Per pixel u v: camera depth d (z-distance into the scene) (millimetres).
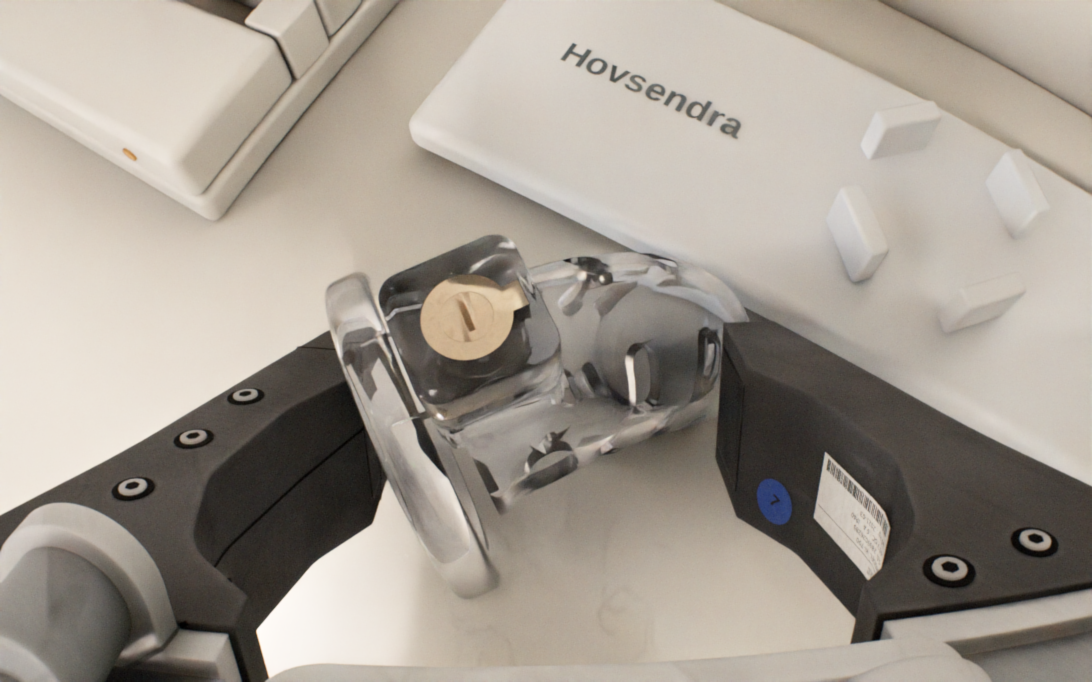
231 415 113
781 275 175
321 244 197
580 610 165
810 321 172
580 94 194
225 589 76
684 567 167
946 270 174
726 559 167
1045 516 81
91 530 64
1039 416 161
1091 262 173
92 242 201
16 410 186
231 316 192
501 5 220
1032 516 82
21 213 207
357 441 128
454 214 198
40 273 199
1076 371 163
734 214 181
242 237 199
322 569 170
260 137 198
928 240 176
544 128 191
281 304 192
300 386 122
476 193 199
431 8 222
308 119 210
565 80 196
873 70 208
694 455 175
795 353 129
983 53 213
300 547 119
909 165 183
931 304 171
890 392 114
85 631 59
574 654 161
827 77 193
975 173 182
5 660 53
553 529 171
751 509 129
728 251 178
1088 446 157
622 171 186
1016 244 175
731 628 162
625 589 166
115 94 181
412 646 163
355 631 165
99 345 191
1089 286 170
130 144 178
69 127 203
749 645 160
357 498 130
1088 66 192
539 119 192
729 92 192
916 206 180
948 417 106
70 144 214
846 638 159
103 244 201
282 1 187
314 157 206
